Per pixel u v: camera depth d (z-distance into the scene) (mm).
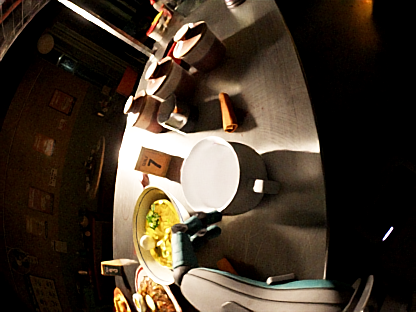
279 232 178
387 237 222
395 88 720
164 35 852
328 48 1141
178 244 88
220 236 225
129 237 385
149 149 337
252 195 170
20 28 133
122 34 664
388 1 814
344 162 832
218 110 330
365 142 783
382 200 465
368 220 472
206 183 237
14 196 837
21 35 1141
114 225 479
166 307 182
